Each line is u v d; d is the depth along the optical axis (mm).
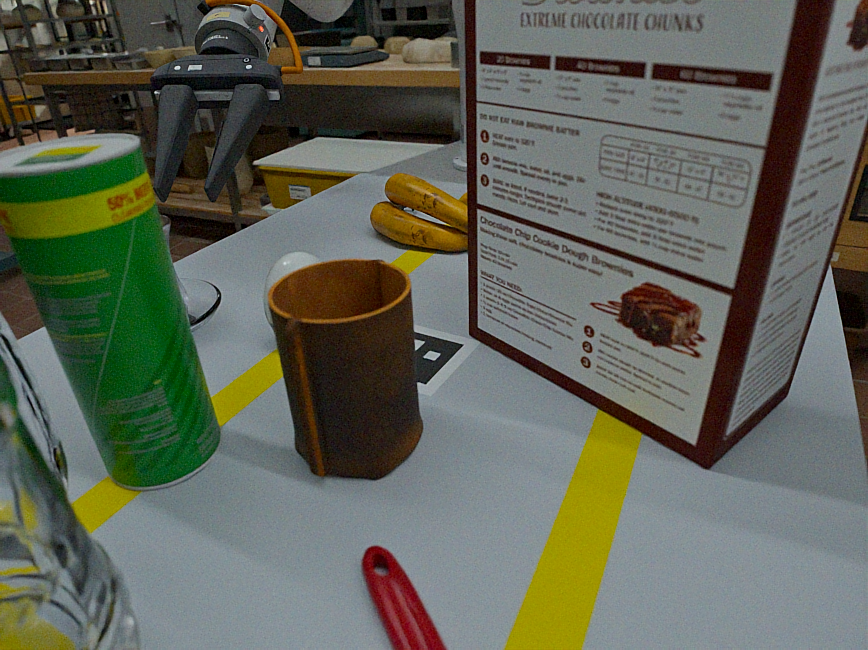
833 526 276
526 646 233
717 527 280
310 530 289
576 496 301
